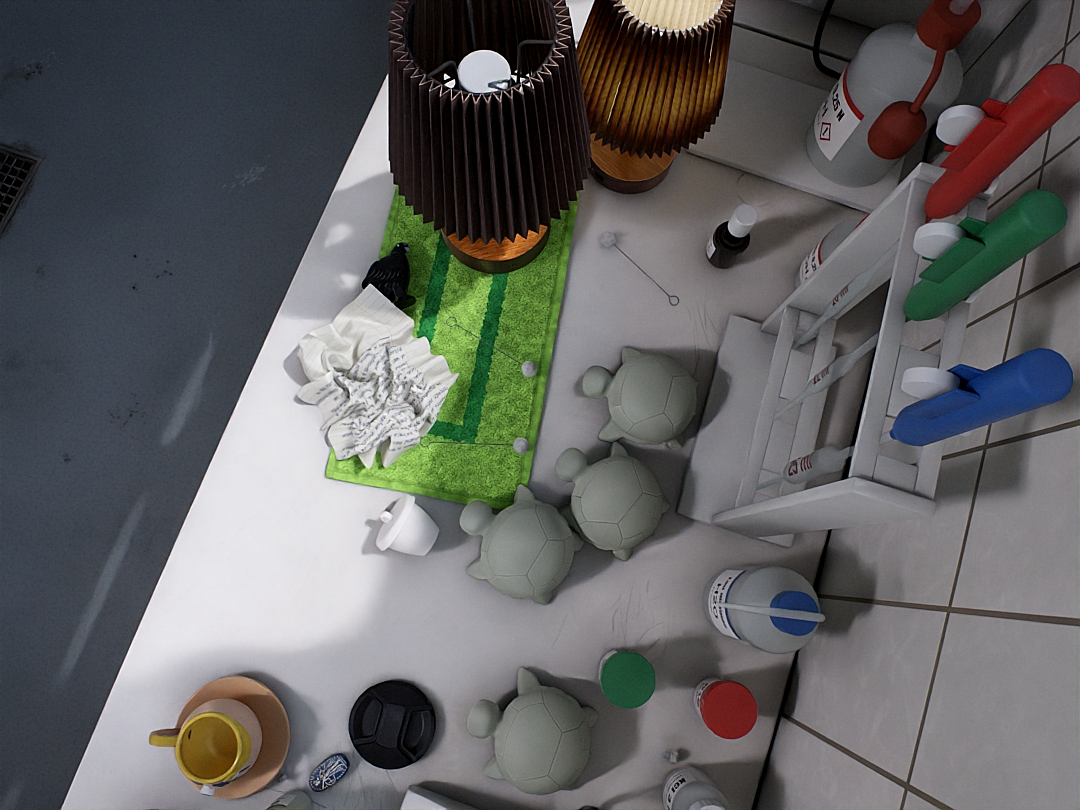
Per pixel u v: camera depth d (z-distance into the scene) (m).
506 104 0.506
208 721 0.687
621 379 0.730
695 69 0.614
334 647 0.716
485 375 0.773
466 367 0.774
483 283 0.794
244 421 0.761
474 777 0.694
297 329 0.784
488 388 0.770
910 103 0.643
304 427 0.761
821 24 0.794
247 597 0.724
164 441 1.656
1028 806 0.368
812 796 0.597
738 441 0.756
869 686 0.571
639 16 0.722
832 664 0.647
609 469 0.705
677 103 0.641
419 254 0.799
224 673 0.708
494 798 0.690
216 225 1.769
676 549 0.743
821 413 0.764
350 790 0.688
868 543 0.661
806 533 0.749
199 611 0.720
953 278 0.383
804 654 0.714
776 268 0.810
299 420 0.763
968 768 0.424
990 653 0.442
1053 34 0.629
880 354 0.440
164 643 0.713
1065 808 0.345
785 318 0.697
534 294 0.793
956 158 0.400
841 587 0.685
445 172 0.568
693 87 0.632
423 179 0.592
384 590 0.729
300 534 0.738
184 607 0.721
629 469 0.705
